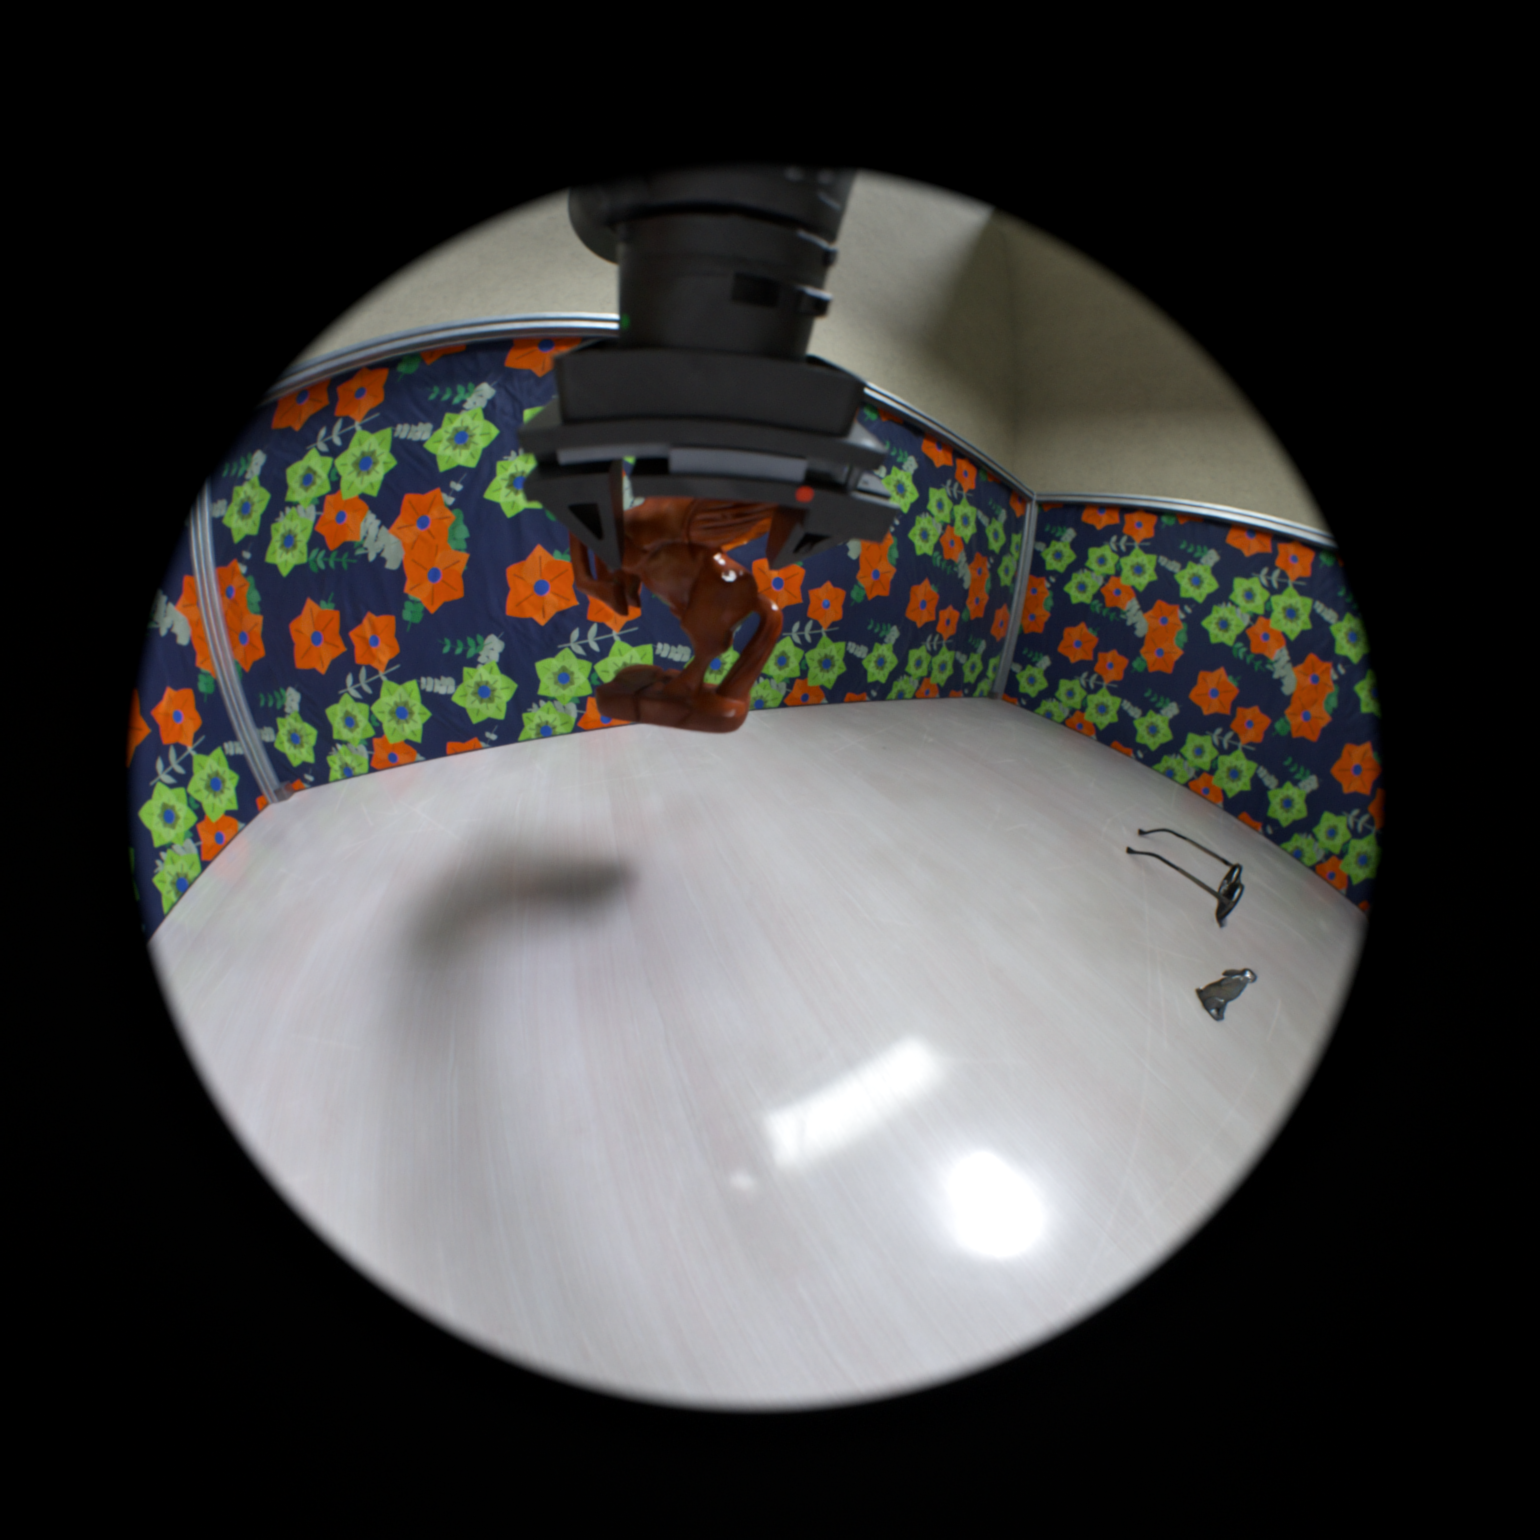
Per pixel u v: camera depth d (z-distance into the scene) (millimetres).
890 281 311
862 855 320
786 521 113
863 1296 53
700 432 65
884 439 488
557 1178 92
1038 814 392
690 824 352
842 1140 122
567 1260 59
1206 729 444
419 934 195
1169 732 535
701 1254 73
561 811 358
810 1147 119
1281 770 276
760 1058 162
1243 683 337
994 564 754
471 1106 110
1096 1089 113
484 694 458
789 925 248
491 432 273
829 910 262
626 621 507
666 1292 55
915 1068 152
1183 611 431
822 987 203
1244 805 368
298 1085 66
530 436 55
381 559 286
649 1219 84
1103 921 229
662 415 61
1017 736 676
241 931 119
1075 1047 142
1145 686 573
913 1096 138
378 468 216
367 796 348
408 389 172
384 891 221
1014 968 204
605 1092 136
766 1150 118
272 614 211
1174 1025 126
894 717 705
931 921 249
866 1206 91
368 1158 60
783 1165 112
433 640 382
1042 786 465
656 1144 117
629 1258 66
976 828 362
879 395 410
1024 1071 138
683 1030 174
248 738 234
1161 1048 117
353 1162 53
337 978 138
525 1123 112
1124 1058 123
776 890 279
